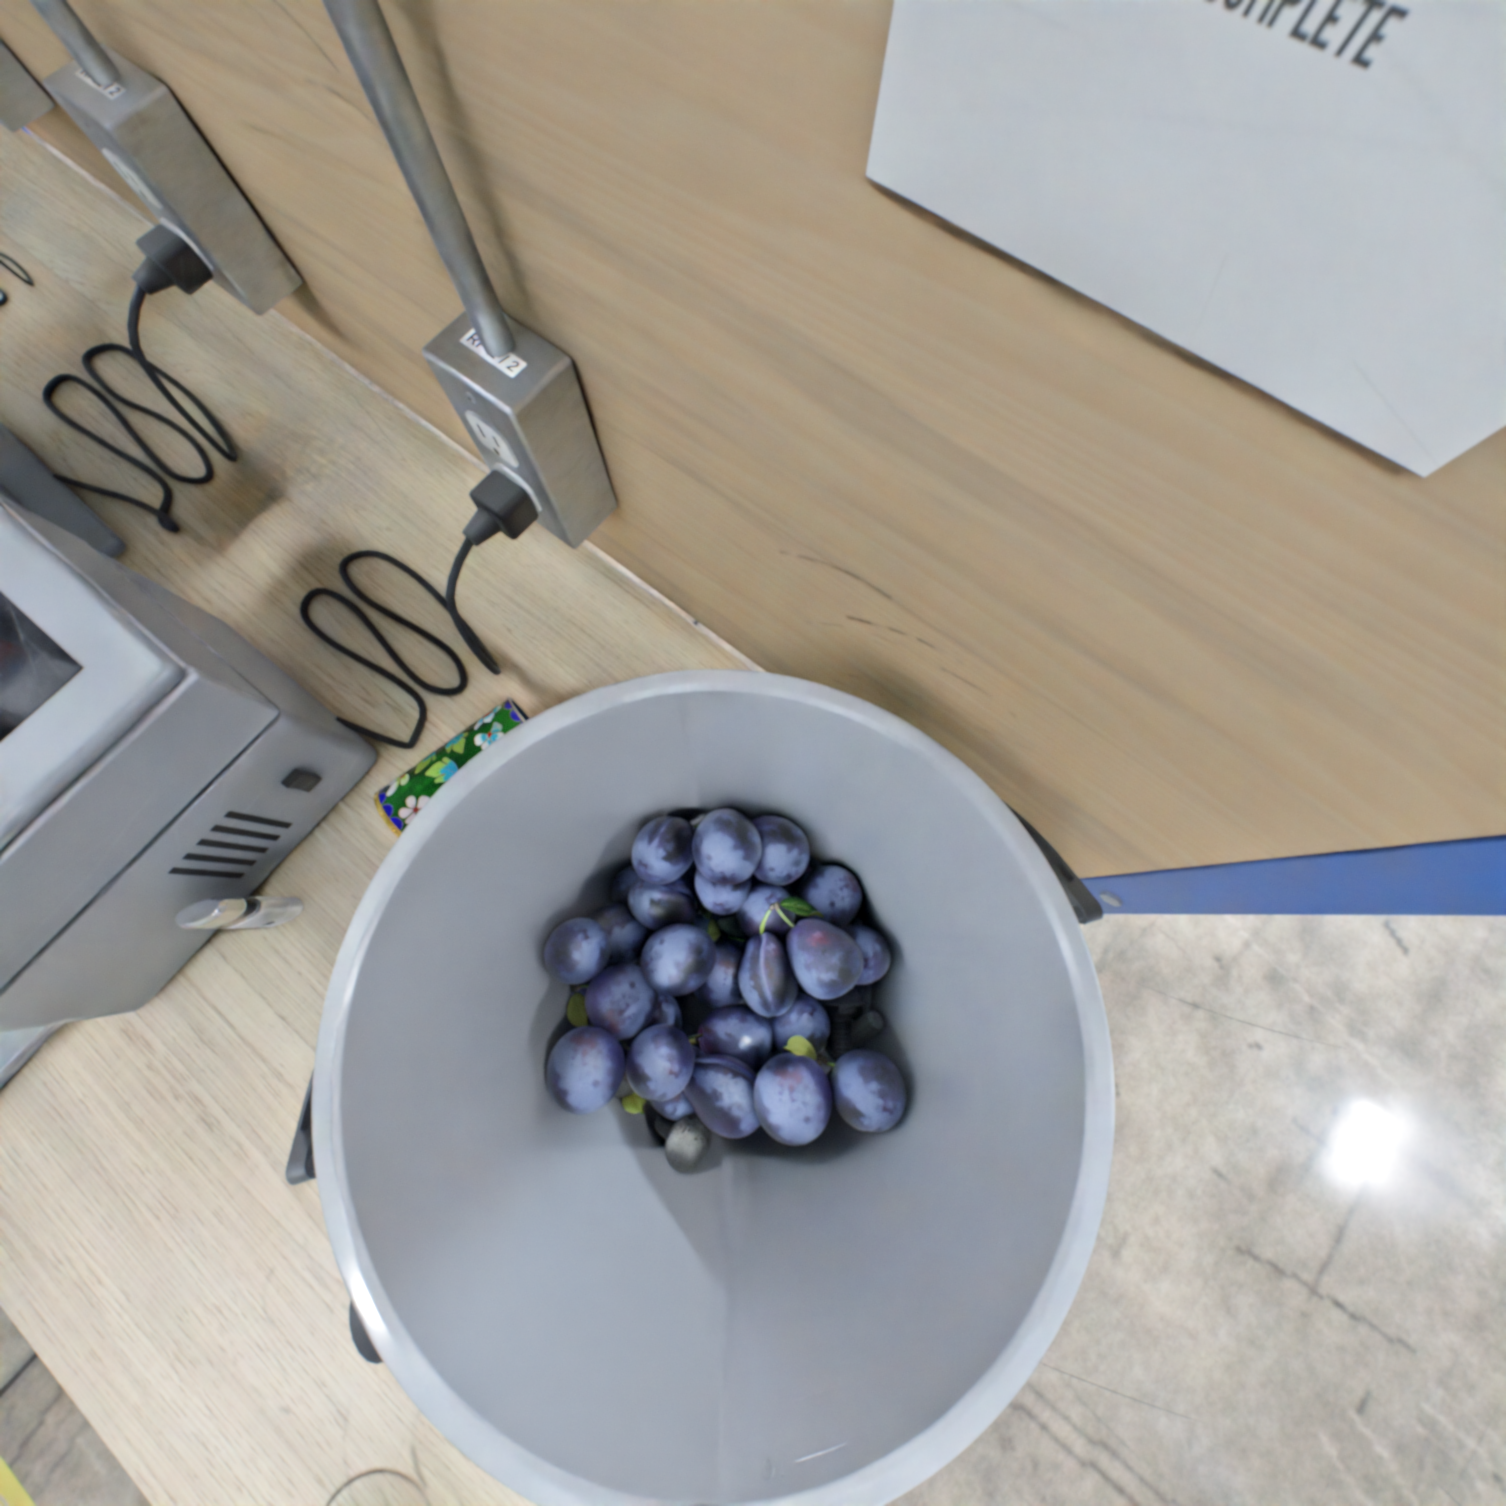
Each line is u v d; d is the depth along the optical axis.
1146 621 0.202
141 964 0.401
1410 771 0.182
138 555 0.528
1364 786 0.198
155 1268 0.394
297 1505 0.362
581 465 0.356
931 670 0.318
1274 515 0.151
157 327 0.592
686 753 0.291
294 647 0.503
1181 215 0.116
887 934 0.381
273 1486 0.364
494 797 0.236
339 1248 0.183
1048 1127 0.207
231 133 0.356
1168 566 0.181
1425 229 0.099
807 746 0.266
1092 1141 0.188
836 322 0.189
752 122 0.158
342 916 0.448
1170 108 0.106
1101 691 0.244
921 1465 0.168
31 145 0.659
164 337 0.589
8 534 0.318
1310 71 0.094
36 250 0.620
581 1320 0.221
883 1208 0.265
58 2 0.326
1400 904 0.228
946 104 0.126
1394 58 0.088
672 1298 0.245
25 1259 0.396
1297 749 0.203
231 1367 0.380
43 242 0.623
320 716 0.435
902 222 0.154
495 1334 0.199
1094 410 0.159
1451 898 0.209
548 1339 0.208
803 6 0.132
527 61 0.188
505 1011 0.308
